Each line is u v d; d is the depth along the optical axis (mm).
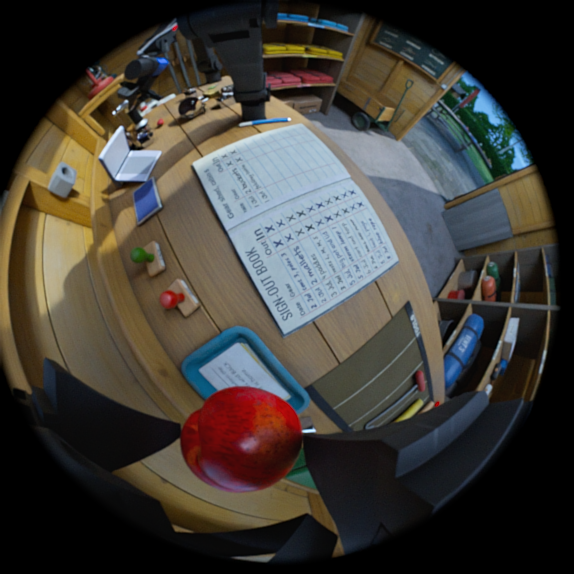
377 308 289
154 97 158
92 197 195
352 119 1164
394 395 287
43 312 71
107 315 239
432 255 1252
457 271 1131
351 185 281
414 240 1240
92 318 192
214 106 281
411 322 288
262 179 269
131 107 154
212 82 274
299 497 222
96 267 251
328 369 283
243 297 279
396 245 293
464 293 969
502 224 462
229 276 278
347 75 794
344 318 285
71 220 171
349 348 285
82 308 174
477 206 725
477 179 1457
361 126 1164
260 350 251
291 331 278
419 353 291
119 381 181
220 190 265
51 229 106
